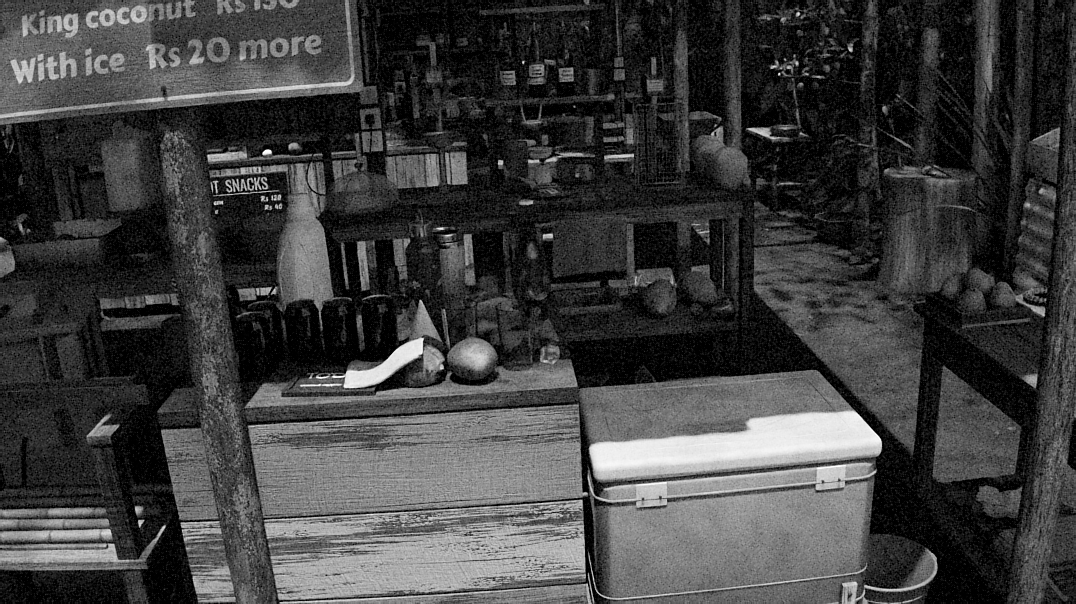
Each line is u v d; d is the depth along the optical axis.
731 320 3.685
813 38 7.773
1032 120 5.642
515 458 1.649
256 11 1.364
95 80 1.374
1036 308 2.351
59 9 1.340
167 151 1.424
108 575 2.501
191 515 1.643
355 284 3.991
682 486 1.790
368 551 1.683
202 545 1.661
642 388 2.116
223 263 3.469
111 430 1.699
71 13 1.343
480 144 10.222
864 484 1.818
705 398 2.041
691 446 1.818
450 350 1.657
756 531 1.829
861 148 5.654
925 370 2.451
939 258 4.886
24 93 1.370
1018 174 4.440
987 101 5.356
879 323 4.539
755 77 9.008
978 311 2.246
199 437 1.603
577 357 4.325
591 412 2.003
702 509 1.807
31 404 1.803
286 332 1.775
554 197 3.508
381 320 1.747
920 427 2.498
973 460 3.104
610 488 1.788
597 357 4.311
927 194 4.816
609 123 5.491
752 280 3.574
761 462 1.787
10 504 1.933
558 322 1.955
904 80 9.001
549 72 10.602
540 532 1.692
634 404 2.032
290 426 1.607
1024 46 4.260
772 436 1.837
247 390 1.665
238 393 1.568
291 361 1.803
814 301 4.939
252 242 3.467
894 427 3.407
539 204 3.446
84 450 2.394
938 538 2.656
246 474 1.596
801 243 6.158
